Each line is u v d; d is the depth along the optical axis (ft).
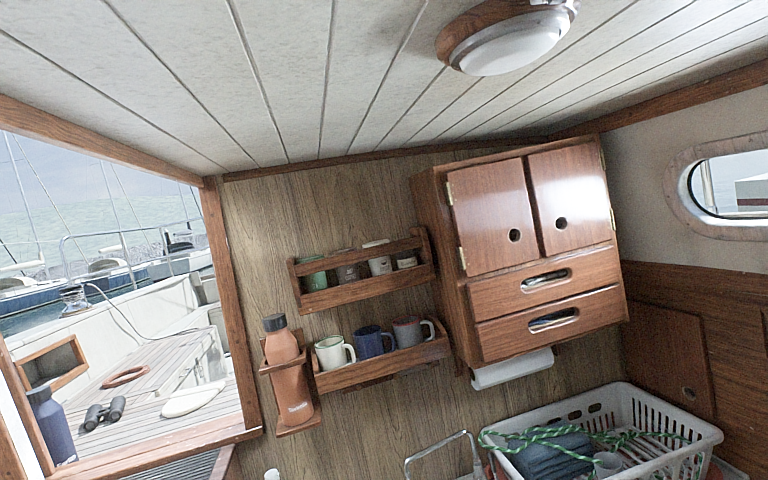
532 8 1.042
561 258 2.927
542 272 2.882
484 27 1.095
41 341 5.917
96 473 3.069
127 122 1.504
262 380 3.269
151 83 1.198
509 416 3.739
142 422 4.488
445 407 3.605
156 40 0.956
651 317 3.457
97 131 1.537
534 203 2.861
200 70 1.168
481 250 2.777
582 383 3.879
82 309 7.392
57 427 3.626
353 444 3.450
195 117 1.600
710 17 1.406
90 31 0.870
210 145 2.120
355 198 3.347
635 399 3.722
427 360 3.113
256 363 3.253
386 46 1.233
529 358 3.338
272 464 3.320
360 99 1.758
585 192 2.918
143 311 9.180
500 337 2.839
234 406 4.370
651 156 2.824
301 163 3.229
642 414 3.645
